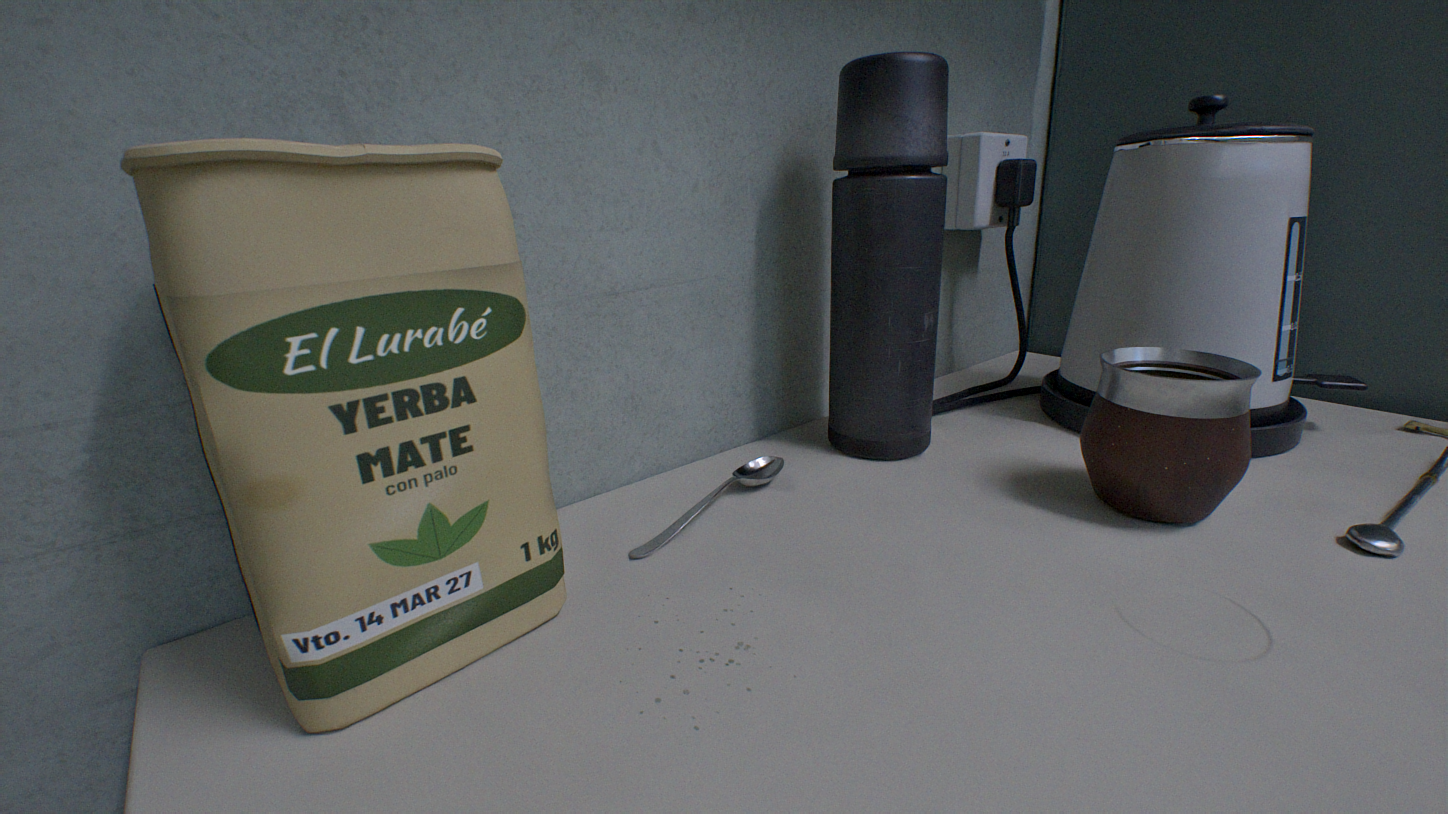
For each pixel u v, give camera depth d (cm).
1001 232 67.7
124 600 27.4
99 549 26.5
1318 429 47.8
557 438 39.3
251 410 19.1
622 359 41.1
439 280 22.4
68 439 25.1
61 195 23.5
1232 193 40.6
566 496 40.6
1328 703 22.6
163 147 16.8
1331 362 55.0
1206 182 41.0
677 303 42.9
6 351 23.5
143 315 25.8
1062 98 67.2
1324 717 22.0
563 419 39.3
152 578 27.8
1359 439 45.6
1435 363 49.9
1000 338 72.6
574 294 37.9
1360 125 50.3
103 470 26.0
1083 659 25.4
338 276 20.1
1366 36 48.9
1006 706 23.2
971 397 58.1
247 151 17.5
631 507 39.5
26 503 24.7
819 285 51.4
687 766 21.3
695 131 40.8
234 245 18.0
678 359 43.9
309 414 20.2
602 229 38.2
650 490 41.7
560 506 40.5
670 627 28.3
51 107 22.9
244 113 26.5
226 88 25.9
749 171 44.3
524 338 25.5
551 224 36.1
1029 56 63.9
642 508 39.3
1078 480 40.9
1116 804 19.3
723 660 26.1
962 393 57.4
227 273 18.1
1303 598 28.5
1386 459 42.2
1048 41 65.6
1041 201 71.9
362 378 21.1
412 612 23.9
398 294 21.4
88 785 27.9
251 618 29.7
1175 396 32.3
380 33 28.9
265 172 18.1
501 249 23.9
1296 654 25.1
